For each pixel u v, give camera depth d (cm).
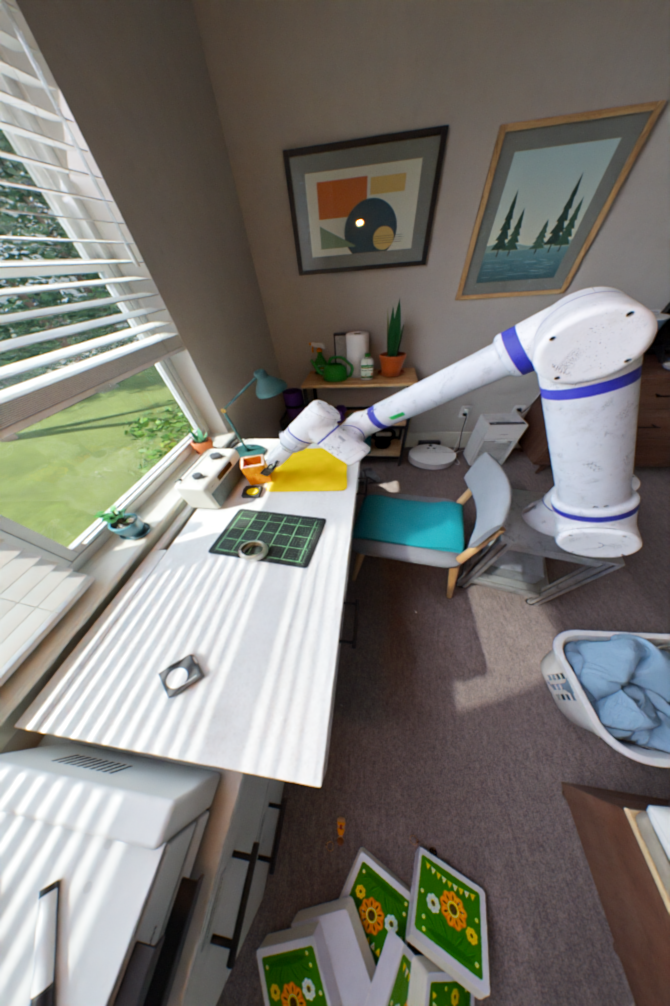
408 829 81.0
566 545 75.7
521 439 202.8
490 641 117.7
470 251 130.9
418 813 83.2
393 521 118.1
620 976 62.9
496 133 104.4
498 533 82.2
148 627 65.5
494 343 60.4
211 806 50.1
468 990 58.8
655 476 188.5
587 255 128.8
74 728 51.7
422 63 94.6
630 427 51.0
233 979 65.8
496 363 61.4
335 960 63.1
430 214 122.5
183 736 49.7
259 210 129.1
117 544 81.5
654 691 82.1
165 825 37.6
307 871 76.7
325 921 66.7
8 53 53.4
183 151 91.1
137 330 80.6
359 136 108.6
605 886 62.9
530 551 94.9
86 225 71.3
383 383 162.2
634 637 88.2
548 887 72.2
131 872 36.2
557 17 85.8
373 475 200.5
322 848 79.5
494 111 100.6
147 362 82.2
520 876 73.7
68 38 57.2
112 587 72.1
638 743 79.4
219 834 47.6
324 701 52.1
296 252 138.7
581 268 132.7
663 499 172.1
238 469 103.6
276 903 73.2
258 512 92.7
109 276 78.4
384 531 114.0
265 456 120.0
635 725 75.4
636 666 84.0
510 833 79.2
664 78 91.8
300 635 61.6
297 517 89.6
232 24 92.8
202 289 105.6
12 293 51.2
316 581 71.7
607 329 39.2
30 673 56.1
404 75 96.8
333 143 109.5
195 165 97.2
